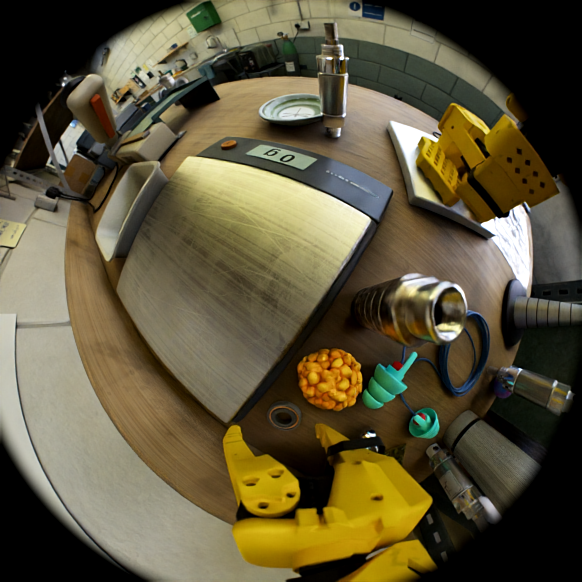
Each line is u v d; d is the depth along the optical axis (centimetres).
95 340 10.4
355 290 11.9
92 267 17.3
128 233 12.7
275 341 8.9
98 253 21.5
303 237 8.7
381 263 11.5
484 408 7.0
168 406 11.8
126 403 8.6
